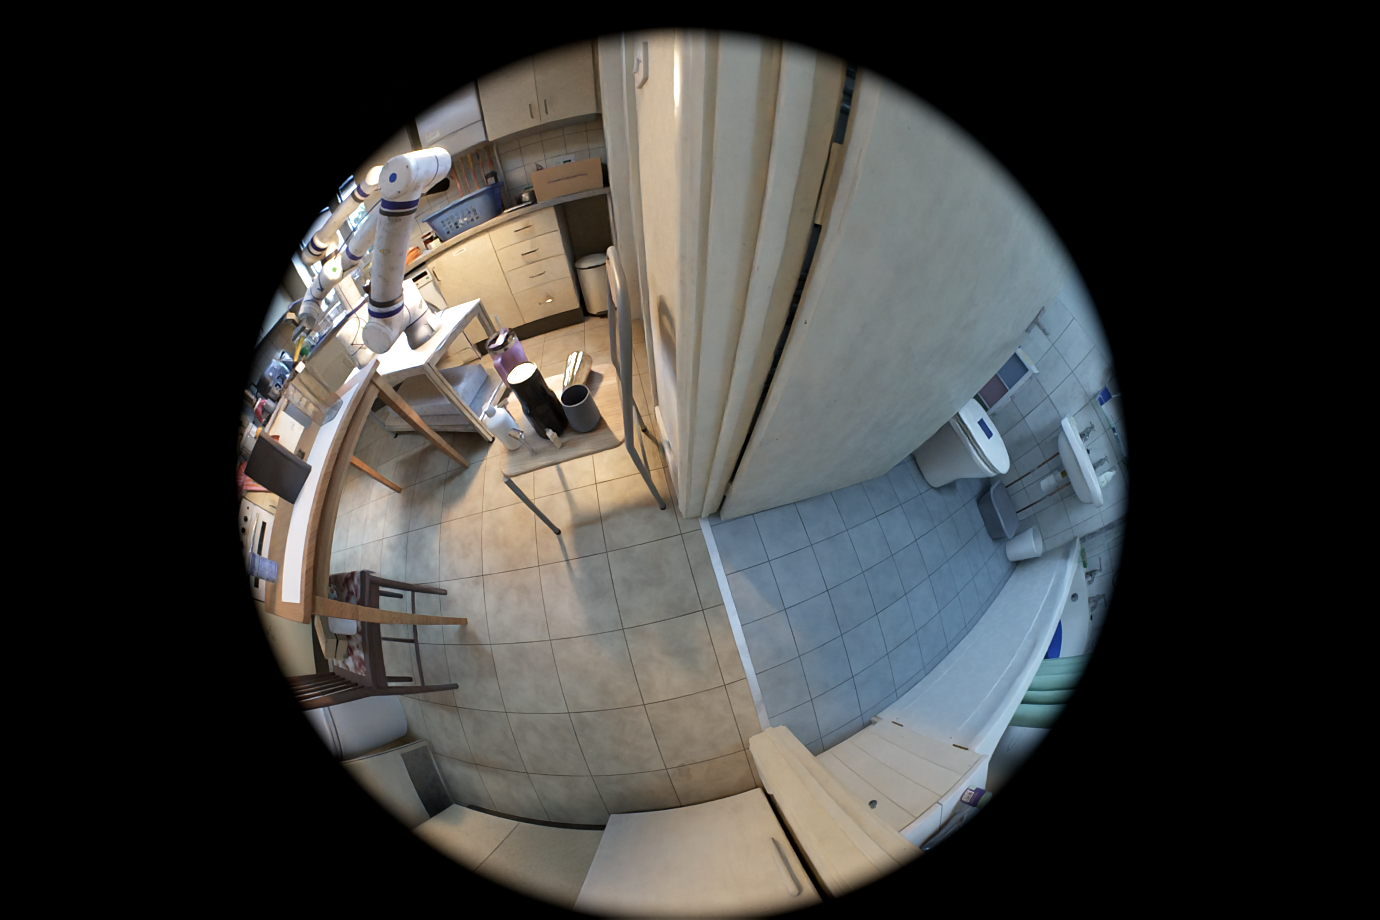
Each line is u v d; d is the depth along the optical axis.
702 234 0.200
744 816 0.392
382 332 0.480
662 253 0.388
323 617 0.277
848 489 1.107
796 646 0.824
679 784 0.574
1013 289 0.170
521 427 0.688
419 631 0.752
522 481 1.110
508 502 1.063
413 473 1.121
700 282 0.252
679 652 0.826
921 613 0.830
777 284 0.263
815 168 0.129
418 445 1.210
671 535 1.018
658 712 0.721
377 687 0.308
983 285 0.188
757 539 1.012
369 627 0.390
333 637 0.271
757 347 0.340
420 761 0.360
